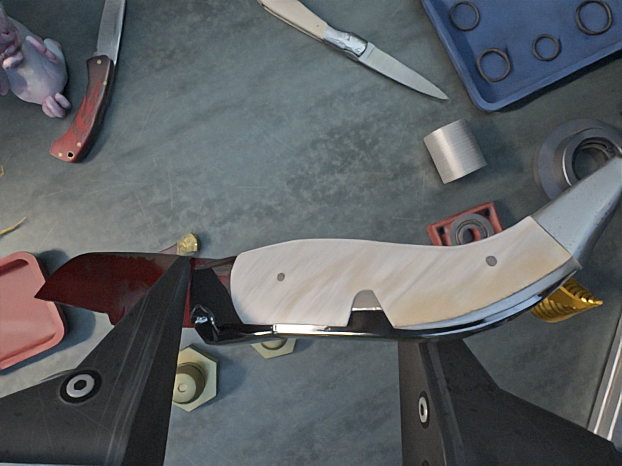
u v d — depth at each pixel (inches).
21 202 16.95
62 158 16.55
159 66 17.44
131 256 6.45
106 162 17.16
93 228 17.02
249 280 5.03
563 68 17.97
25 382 16.63
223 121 17.44
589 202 3.74
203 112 17.43
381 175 17.62
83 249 16.96
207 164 17.33
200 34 17.58
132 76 17.37
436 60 17.95
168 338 4.60
